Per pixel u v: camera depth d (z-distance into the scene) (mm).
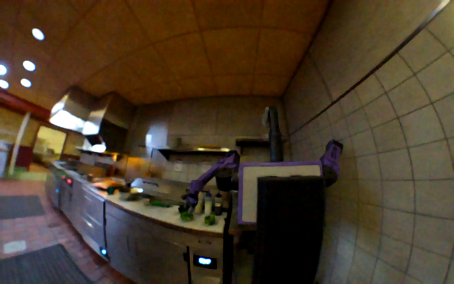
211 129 1632
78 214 586
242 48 930
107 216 552
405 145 183
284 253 182
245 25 690
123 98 1576
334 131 656
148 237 511
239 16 613
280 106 1664
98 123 1176
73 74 699
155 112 1826
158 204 725
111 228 522
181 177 1464
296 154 1281
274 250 190
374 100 321
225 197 864
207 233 509
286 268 167
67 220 600
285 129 1550
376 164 325
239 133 1582
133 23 518
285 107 1601
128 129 1786
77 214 586
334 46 495
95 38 473
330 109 683
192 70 1219
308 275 146
